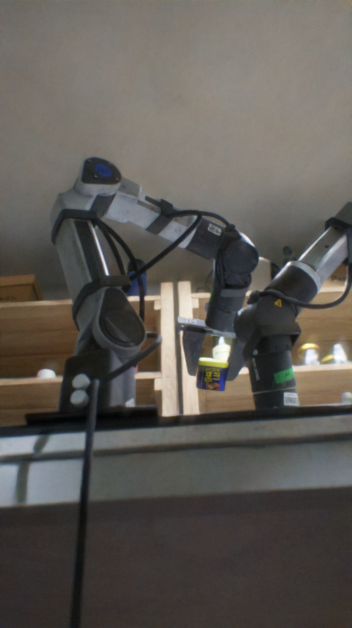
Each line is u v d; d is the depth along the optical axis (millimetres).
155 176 2163
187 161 2120
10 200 2224
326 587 839
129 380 639
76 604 396
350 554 744
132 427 559
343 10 1749
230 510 527
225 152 2098
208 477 513
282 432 526
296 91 1934
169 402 1679
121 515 528
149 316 2020
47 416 559
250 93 1931
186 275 2545
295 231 2375
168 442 528
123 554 721
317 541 708
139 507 517
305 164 2143
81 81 1885
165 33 1780
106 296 683
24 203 2238
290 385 735
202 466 520
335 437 526
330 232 826
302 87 1925
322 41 1814
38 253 2424
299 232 2379
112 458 532
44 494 514
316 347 1855
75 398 577
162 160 2114
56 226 783
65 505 509
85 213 782
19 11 1725
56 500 509
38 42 1791
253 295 747
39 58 1829
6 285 2086
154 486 511
